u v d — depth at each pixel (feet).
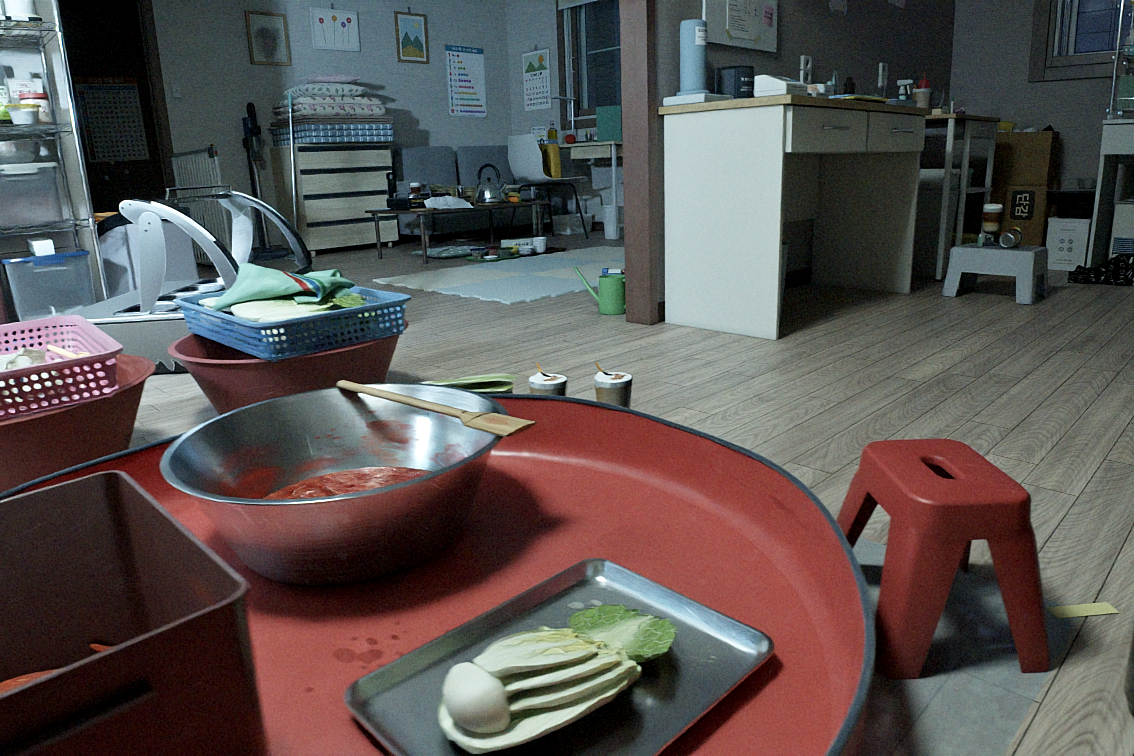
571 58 20.516
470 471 3.418
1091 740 2.252
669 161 8.098
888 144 8.594
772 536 3.518
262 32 17.128
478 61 21.562
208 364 4.978
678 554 3.514
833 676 2.613
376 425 4.466
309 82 17.171
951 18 13.231
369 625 3.042
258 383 5.020
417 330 8.784
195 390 6.632
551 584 3.170
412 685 2.654
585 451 4.620
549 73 21.114
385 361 5.638
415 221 18.360
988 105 13.260
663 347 7.513
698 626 2.926
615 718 2.457
